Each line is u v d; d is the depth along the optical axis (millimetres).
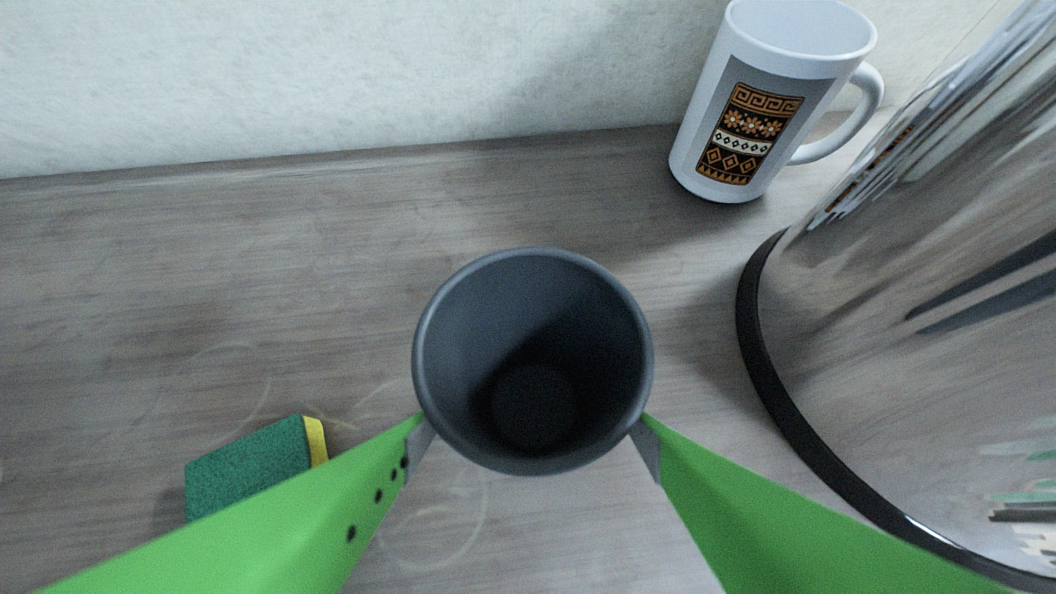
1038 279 106
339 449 211
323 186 317
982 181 116
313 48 272
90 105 287
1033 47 108
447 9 261
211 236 290
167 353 241
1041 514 131
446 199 309
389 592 178
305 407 223
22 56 255
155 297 262
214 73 279
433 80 303
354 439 214
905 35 318
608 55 302
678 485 96
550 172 325
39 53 255
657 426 119
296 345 243
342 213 302
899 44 324
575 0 266
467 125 341
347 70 288
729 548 71
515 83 313
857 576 52
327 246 285
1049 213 102
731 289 264
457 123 338
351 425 217
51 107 285
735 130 246
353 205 306
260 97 298
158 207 306
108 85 277
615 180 320
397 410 222
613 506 196
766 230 291
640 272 271
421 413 133
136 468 206
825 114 365
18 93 274
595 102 337
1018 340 113
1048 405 112
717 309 256
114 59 263
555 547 187
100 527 192
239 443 191
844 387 174
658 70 318
